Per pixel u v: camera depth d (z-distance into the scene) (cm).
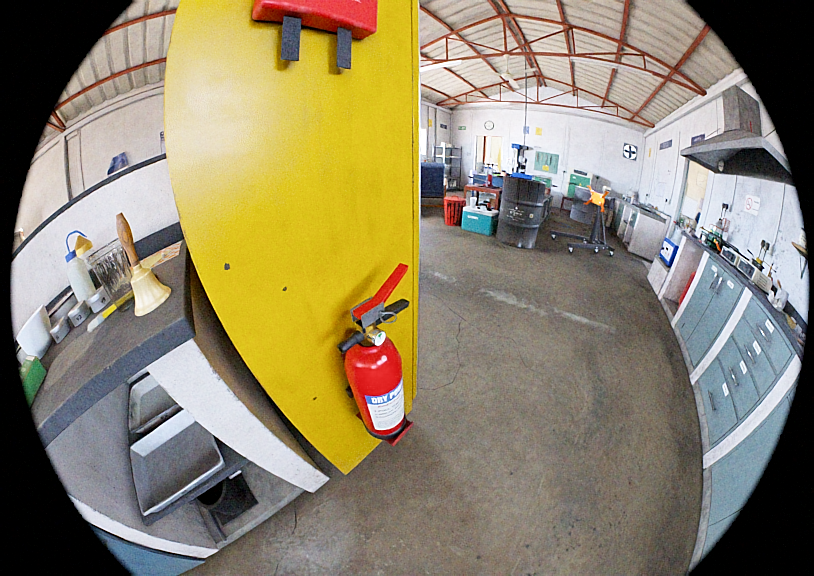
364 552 41.3
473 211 301.6
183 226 15.9
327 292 36.2
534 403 93.0
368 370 34.6
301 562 33.3
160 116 125.9
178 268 32.6
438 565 37.1
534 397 96.0
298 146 23.4
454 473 69.0
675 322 116.9
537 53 175.0
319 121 23.9
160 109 119.7
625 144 351.1
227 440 29.6
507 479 63.8
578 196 430.1
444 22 195.7
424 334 139.9
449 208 329.6
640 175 359.7
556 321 145.3
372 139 31.8
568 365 110.3
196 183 15.5
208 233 18.6
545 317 150.0
